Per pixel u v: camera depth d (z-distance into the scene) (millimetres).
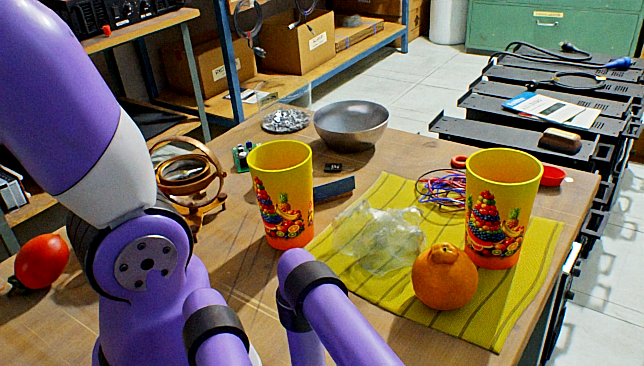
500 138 1615
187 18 2098
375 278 612
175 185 669
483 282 592
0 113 270
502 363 499
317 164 856
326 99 3215
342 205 749
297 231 654
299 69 2990
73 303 621
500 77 2029
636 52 3173
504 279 593
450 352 515
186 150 2782
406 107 3016
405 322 553
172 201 725
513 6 3352
